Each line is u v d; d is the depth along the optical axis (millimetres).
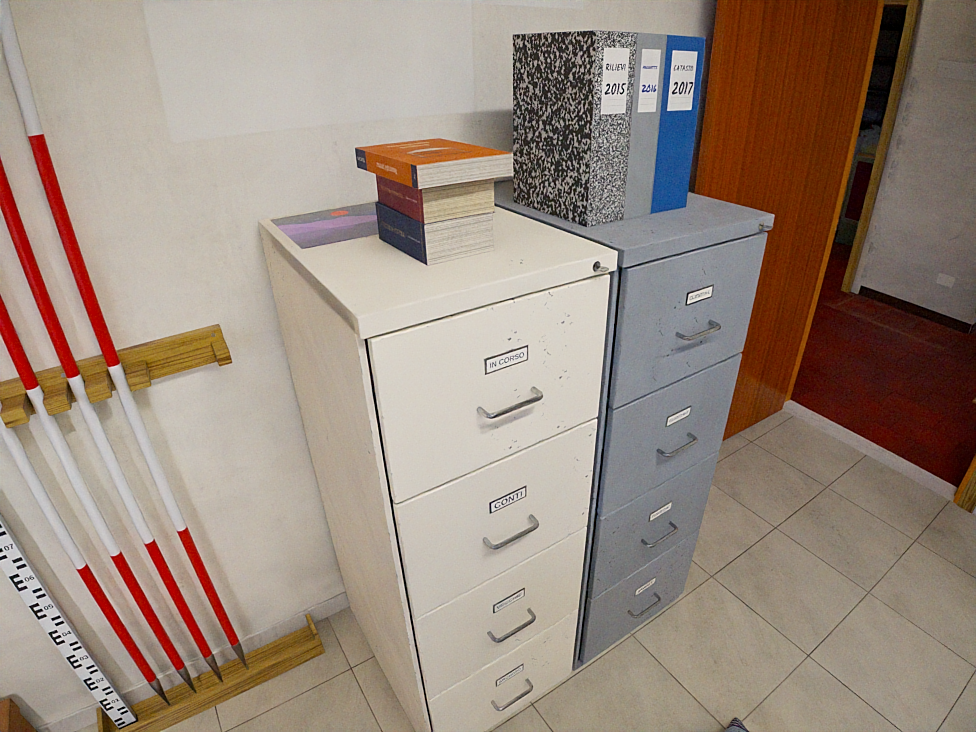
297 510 1570
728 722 1478
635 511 1371
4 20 773
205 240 1144
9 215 887
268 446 1434
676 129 1106
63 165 940
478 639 1216
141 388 1099
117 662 1426
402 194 894
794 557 1989
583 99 977
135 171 1015
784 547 2034
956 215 3446
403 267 886
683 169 1166
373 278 846
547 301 904
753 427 2702
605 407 1149
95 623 1343
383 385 792
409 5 1170
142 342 1153
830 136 2051
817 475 2382
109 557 1299
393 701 1554
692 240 1052
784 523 2141
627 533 1396
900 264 3865
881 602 1794
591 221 1074
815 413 2797
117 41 907
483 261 906
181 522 1304
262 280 1250
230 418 1342
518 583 1208
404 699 1446
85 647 1283
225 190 1126
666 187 1160
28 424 1078
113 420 1181
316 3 1067
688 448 1391
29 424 1079
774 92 1772
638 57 972
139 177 1024
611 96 975
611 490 1262
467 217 896
